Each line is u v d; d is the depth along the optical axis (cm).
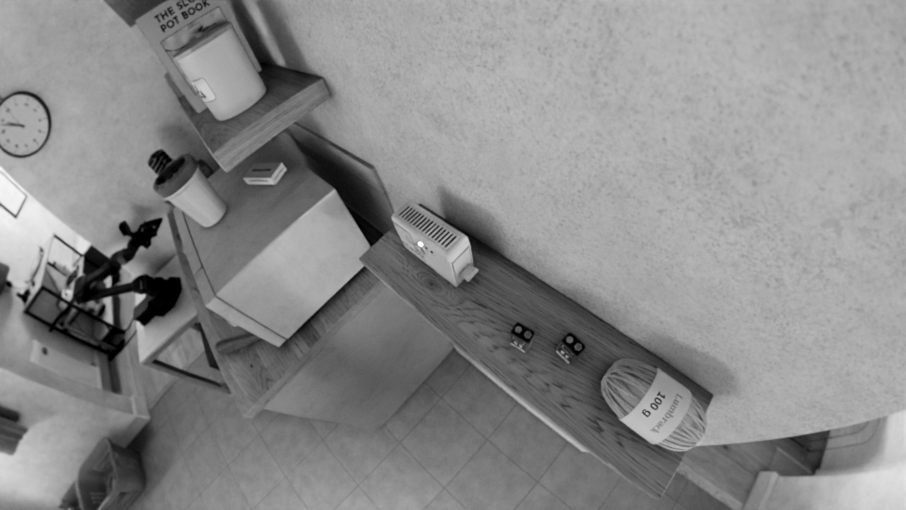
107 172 90.2
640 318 32.5
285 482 128.1
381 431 139.1
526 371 36.7
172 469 132.6
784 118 10.8
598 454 29.9
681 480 103.5
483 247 47.8
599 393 33.6
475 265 46.2
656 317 30.2
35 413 81.9
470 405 140.8
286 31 42.3
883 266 9.2
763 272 17.2
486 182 36.2
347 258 74.6
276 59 54.1
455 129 33.0
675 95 15.0
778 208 13.9
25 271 134.8
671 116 16.0
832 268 12.4
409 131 40.0
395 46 29.1
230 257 55.8
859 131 7.7
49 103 58.8
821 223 11.9
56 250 188.1
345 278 77.7
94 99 73.3
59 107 62.8
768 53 9.5
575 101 20.5
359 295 77.9
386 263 48.9
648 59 14.6
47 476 88.1
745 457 99.8
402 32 26.8
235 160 41.5
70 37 54.1
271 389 67.2
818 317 14.8
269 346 73.3
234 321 57.1
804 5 6.7
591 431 31.4
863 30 5.1
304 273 66.3
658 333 31.7
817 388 17.3
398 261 48.8
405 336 107.8
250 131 41.1
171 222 113.5
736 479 95.8
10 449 61.5
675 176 18.6
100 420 121.0
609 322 38.0
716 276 20.9
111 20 63.6
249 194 66.3
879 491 30.6
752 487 91.0
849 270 11.4
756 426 27.1
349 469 130.1
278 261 59.2
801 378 18.5
